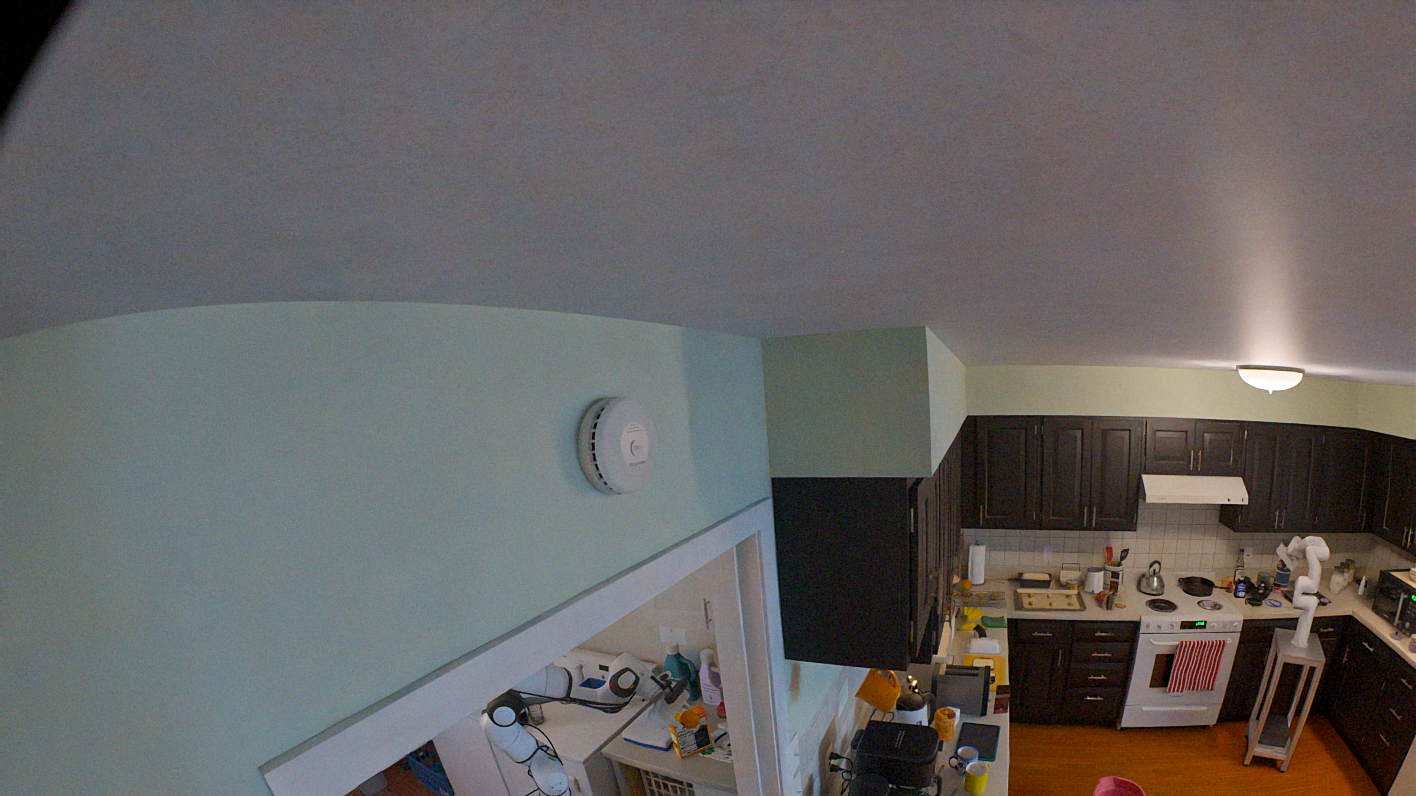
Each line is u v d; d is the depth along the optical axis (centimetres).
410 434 40.8
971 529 376.6
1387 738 158.3
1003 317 88.5
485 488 49.7
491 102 14.2
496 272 37.0
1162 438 286.8
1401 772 135.4
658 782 234.6
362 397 35.7
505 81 13.1
